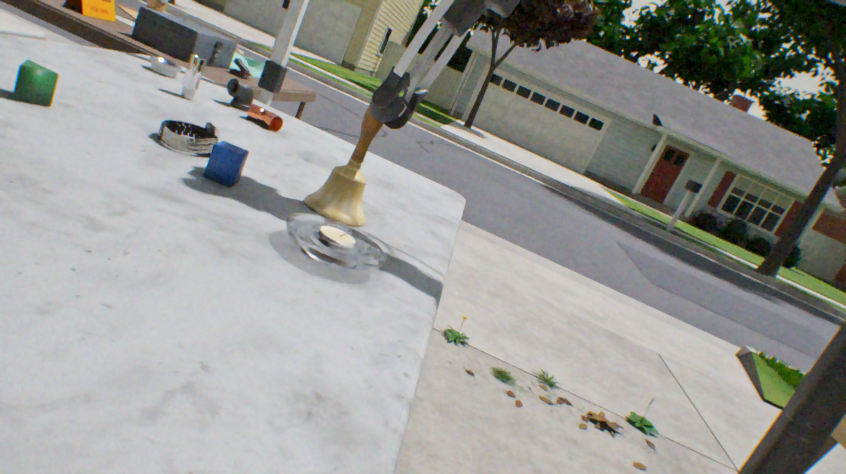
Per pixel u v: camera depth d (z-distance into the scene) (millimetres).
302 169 860
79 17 1499
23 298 315
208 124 720
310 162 927
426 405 1857
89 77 839
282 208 648
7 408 244
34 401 253
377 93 649
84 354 294
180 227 487
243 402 311
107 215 451
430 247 754
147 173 573
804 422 601
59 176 481
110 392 277
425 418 1784
